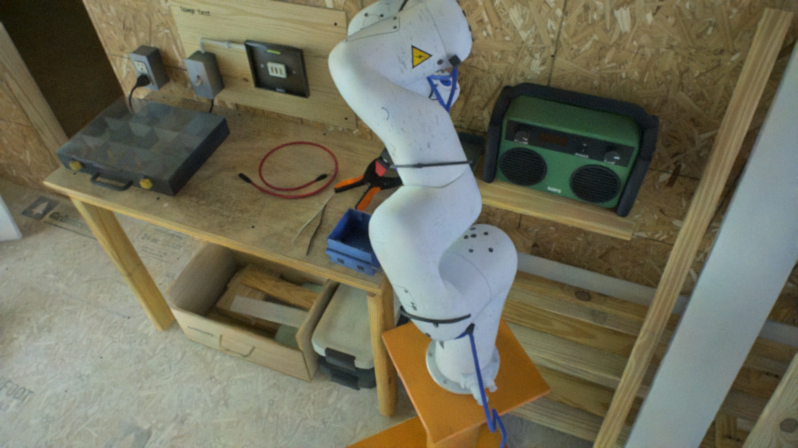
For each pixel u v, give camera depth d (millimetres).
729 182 1082
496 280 688
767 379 1143
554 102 1018
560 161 1016
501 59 1082
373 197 1228
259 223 1180
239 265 1947
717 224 1163
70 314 1887
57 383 1705
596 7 942
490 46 1071
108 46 1495
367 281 1066
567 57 1027
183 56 1413
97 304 1915
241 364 1740
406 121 602
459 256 682
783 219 945
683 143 1061
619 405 1208
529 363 920
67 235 2150
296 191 1248
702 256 1239
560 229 1347
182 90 1510
